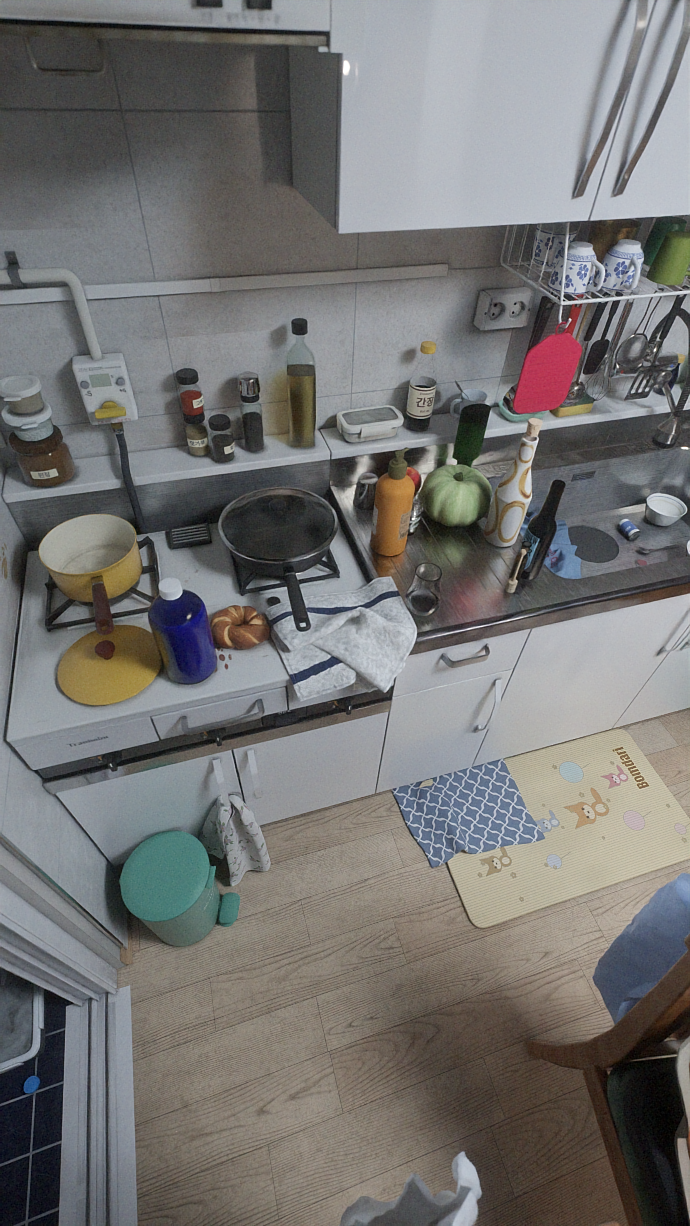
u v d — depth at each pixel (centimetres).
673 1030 94.0
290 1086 127.3
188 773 119.8
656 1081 89.4
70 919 110.2
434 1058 131.4
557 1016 137.7
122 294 104.8
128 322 109.4
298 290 114.1
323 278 112.8
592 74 78.1
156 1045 131.5
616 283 106.8
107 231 98.4
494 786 175.2
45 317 104.9
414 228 85.4
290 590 104.9
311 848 162.6
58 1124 122.1
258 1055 130.8
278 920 149.7
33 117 86.1
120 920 141.7
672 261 108.4
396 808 171.4
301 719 117.8
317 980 141.0
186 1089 126.5
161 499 128.1
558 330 137.7
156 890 126.3
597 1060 100.1
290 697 108.0
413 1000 138.8
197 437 124.2
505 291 124.5
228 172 97.4
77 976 122.0
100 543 119.3
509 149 81.6
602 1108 97.4
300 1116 124.0
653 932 85.1
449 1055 131.9
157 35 57.3
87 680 98.0
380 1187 117.2
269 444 132.3
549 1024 136.5
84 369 108.3
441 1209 81.5
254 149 96.2
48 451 114.7
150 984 139.4
